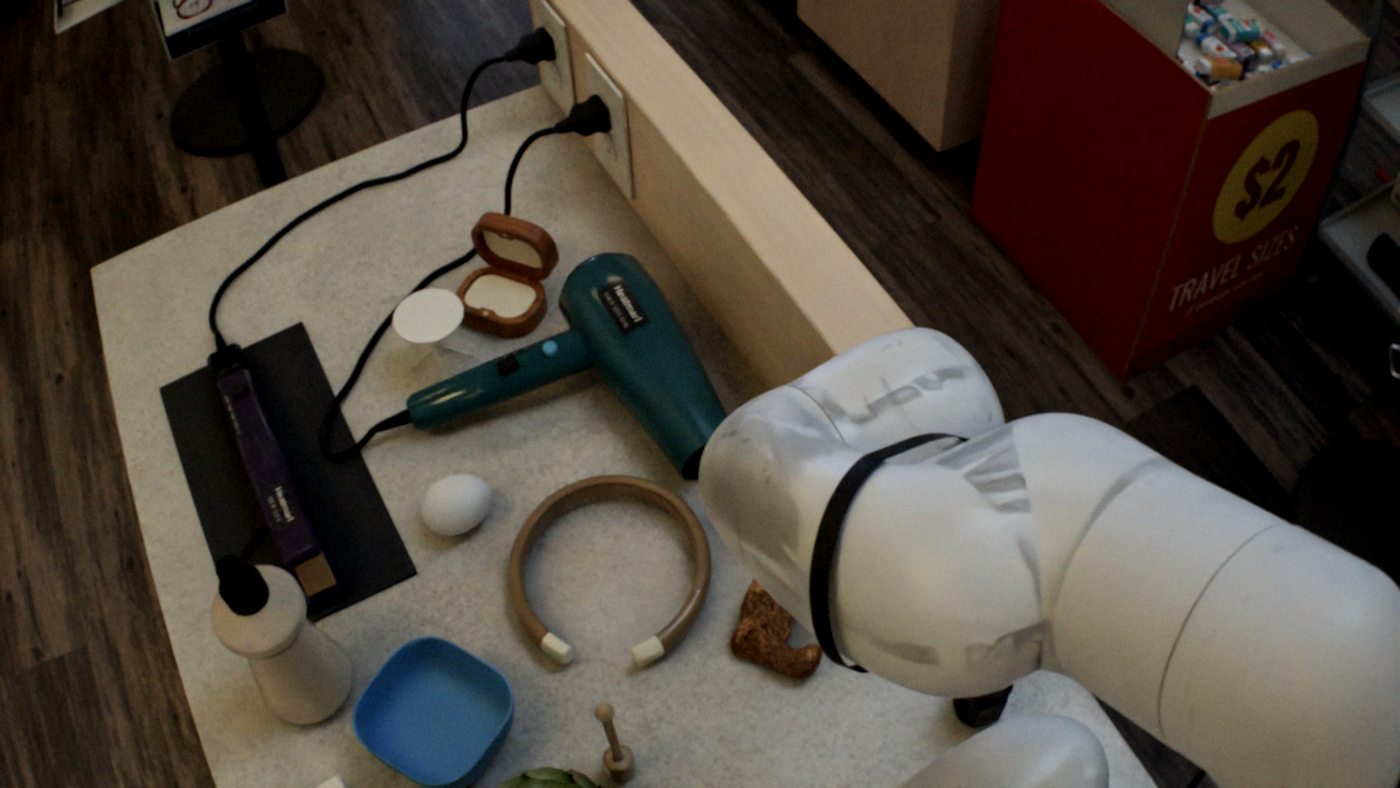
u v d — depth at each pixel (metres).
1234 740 0.297
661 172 1.023
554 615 0.885
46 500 2.077
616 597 0.893
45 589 1.953
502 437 0.987
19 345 2.333
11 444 2.164
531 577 0.905
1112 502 0.360
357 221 1.154
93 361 2.291
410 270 1.109
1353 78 1.804
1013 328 2.245
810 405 0.462
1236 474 2.017
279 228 1.155
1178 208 1.810
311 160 2.633
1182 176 1.768
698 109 1.001
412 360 1.041
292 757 0.816
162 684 1.840
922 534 0.374
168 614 0.890
